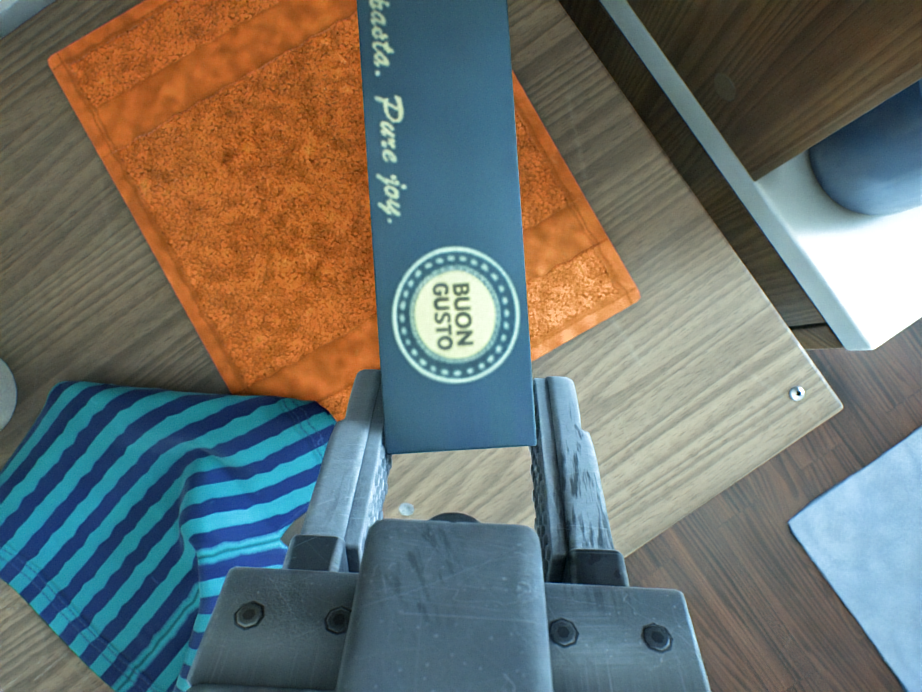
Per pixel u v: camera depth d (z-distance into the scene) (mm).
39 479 327
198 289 334
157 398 315
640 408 332
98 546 336
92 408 319
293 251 333
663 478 332
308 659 91
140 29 336
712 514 1201
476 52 141
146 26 336
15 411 340
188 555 332
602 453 333
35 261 341
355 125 333
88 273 340
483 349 140
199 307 334
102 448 326
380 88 141
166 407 313
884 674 1190
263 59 335
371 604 79
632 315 333
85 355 340
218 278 334
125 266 340
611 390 333
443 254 141
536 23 335
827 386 330
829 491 1193
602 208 334
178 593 334
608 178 334
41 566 336
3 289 341
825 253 350
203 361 338
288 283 333
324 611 97
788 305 400
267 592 100
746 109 319
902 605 1187
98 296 340
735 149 348
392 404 141
